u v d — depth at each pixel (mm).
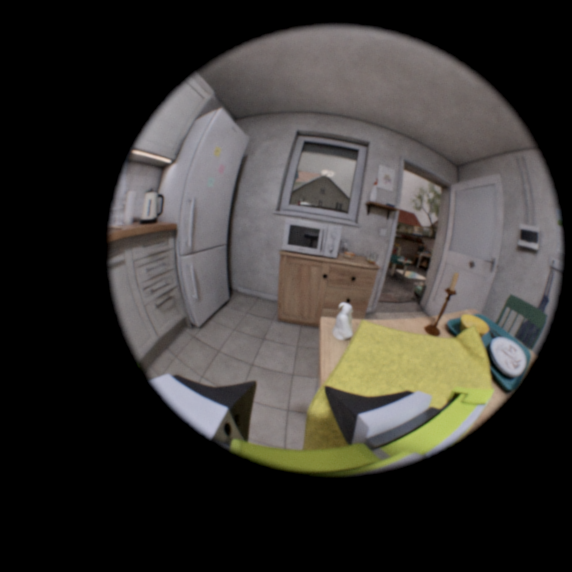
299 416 359
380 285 1647
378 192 1462
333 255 1152
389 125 1227
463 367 140
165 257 448
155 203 317
